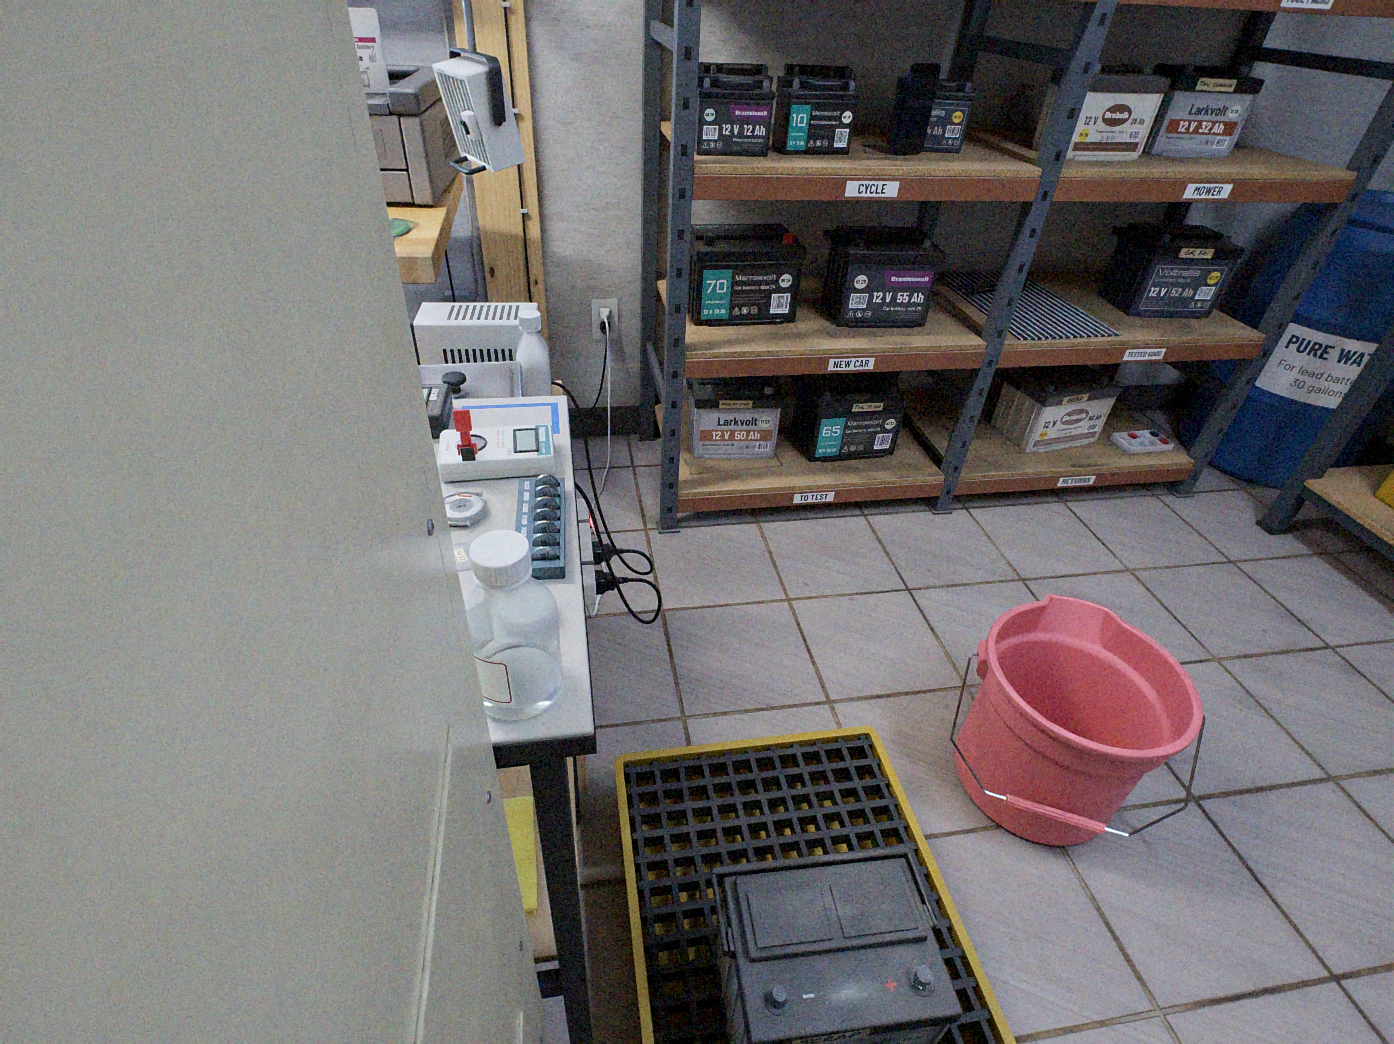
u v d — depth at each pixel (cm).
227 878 10.7
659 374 189.1
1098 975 109.5
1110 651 130.0
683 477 189.1
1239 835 128.7
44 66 7.9
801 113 144.1
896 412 193.4
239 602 11.7
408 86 123.1
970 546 190.9
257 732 12.0
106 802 8.1
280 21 15.3
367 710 18.3
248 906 11.3
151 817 8.9
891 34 172.9
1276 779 138.2
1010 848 124.9
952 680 154.1
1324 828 130.5
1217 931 115.3
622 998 104.2
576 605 53.8
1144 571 185.9
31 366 7.4
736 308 171.2
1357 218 182.0
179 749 9.7
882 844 110.6
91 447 8.3
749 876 86.4
